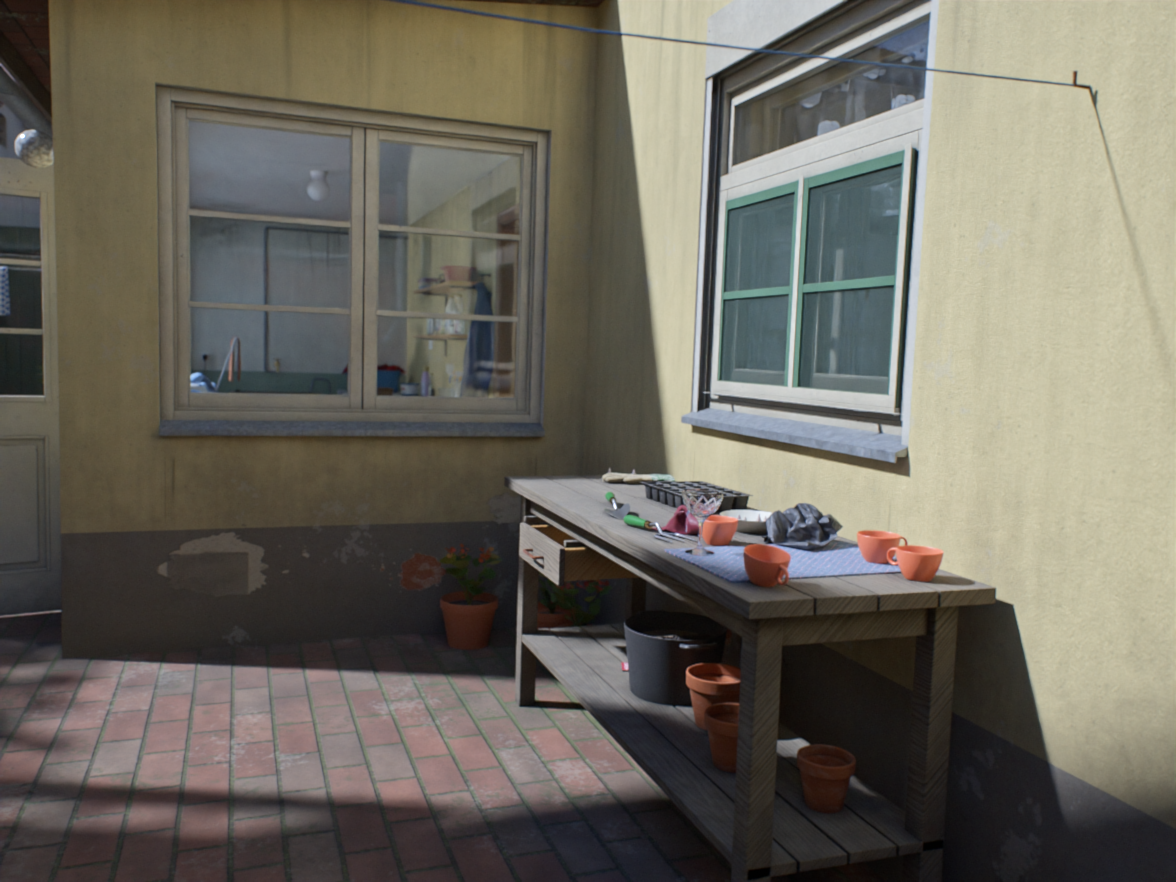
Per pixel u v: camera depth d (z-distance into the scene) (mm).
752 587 1950
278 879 2346
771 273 3027
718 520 2423
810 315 2870
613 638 3479
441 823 2640
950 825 2211
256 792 2789
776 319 2998
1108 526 1812
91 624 3913
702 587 2019
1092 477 1845
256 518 4082
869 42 2621
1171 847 1698
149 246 3849
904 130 2441
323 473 4155
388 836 2562
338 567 4215
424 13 4112
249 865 2405
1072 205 1891
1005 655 2052
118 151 3782
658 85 3735
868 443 2468
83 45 3711
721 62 3247
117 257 3816
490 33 4212
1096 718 1839
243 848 2483
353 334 4214
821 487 2690
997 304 2073
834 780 2175
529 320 4454
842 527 2597
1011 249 2036
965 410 2162
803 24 2791
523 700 3512
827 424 2752
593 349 4413
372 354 4249
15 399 4343
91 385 3829
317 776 2901
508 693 3643
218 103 3919
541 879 2379
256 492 4072
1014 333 2028
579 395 4508
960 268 2178
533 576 3479
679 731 2648
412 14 4096
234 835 2546
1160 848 1718
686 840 2592
